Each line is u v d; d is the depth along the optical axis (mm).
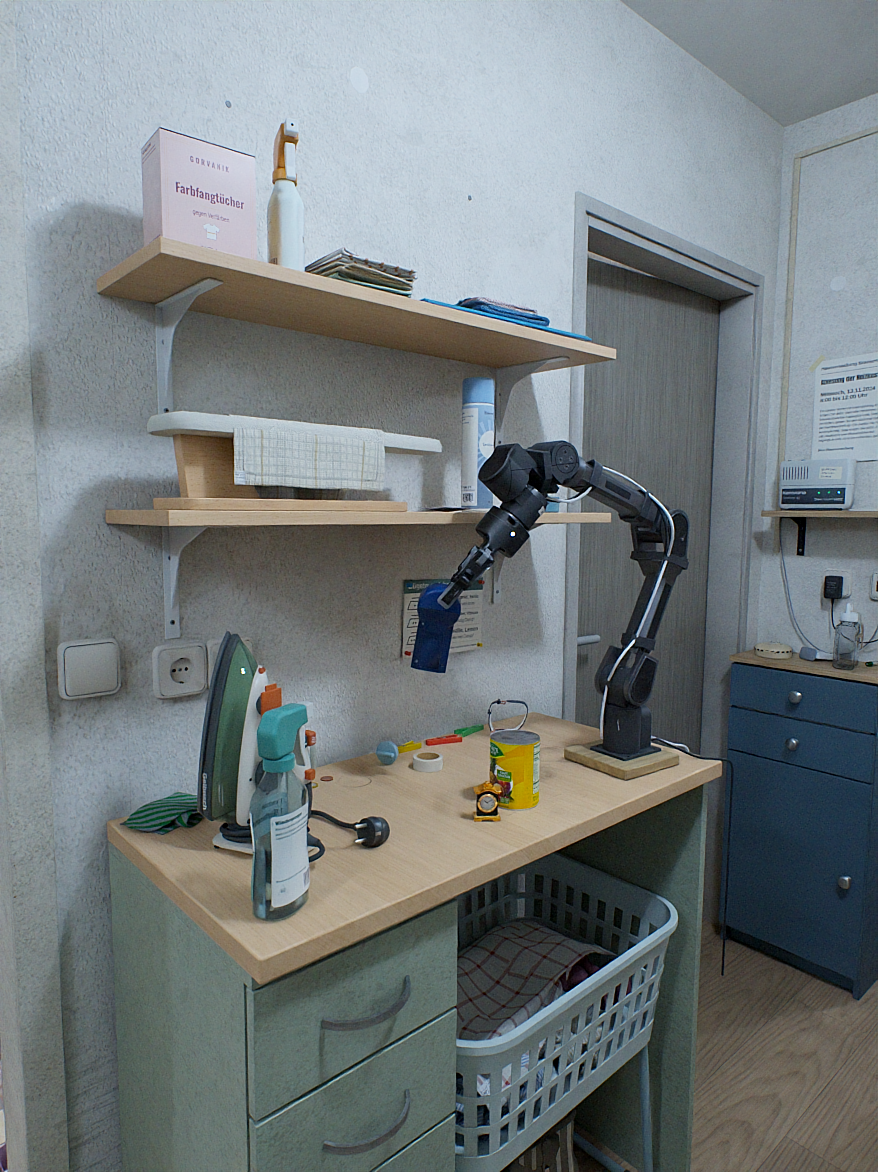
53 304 990
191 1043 897
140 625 1101
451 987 963
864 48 1869
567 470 1170
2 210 933
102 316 1031
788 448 2305
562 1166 1376
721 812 2397
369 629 1379
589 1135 1611
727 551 2325
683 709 2370
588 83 1653
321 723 1326
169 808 1079
